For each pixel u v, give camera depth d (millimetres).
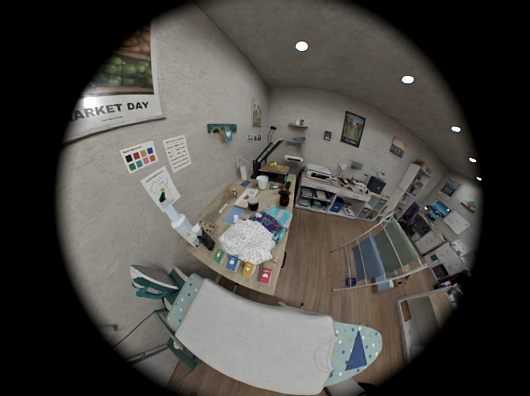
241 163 982
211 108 397
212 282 311
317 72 432
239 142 874
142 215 193
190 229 388
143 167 173
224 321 168
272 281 316
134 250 131
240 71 378
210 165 607
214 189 715
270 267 368
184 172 409
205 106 349
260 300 716
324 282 833
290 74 577
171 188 345
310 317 188
